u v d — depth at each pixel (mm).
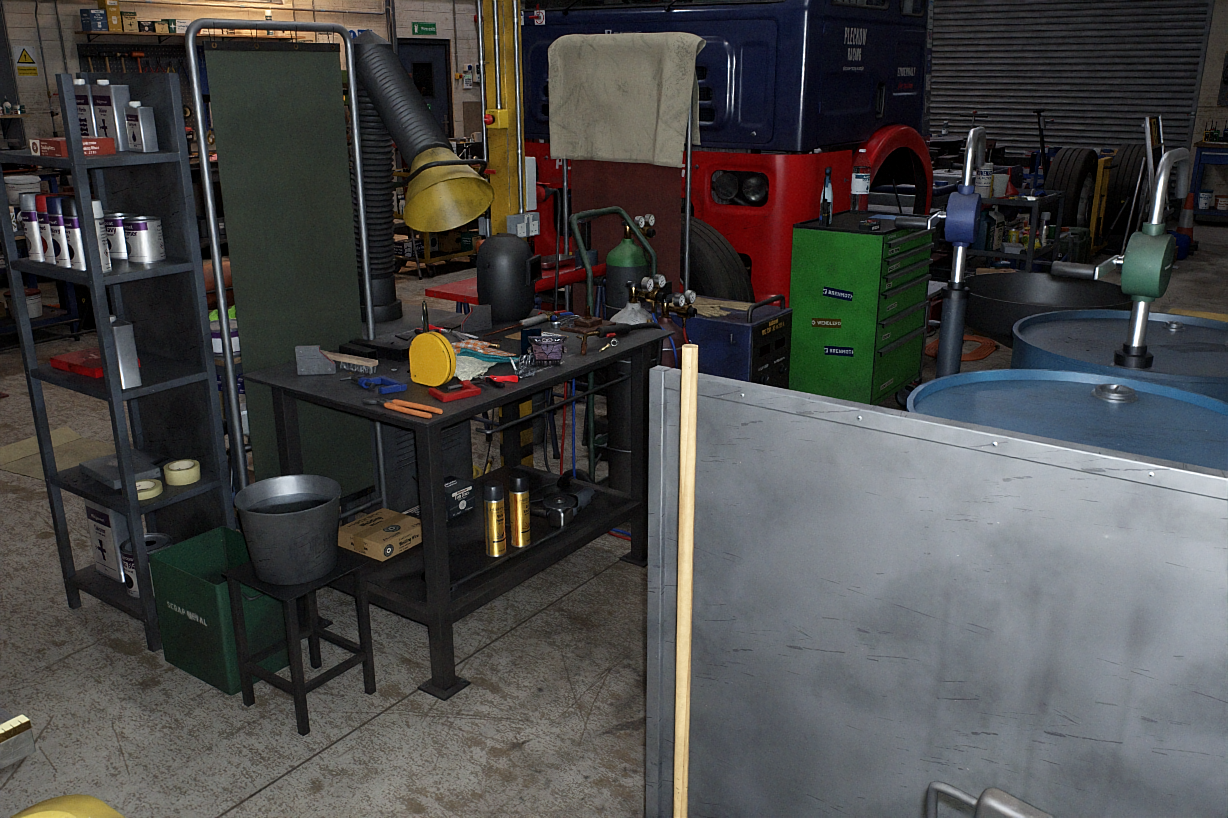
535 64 6369
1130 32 12350
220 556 3309
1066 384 1988
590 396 4057
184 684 3089
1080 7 12578
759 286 5855
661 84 4754
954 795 1156
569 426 5301
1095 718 1489
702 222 5344
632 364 3636
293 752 2783
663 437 1793
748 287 5266
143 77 3071
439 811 2562
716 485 1767
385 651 3264
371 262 3869
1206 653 1379
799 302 5135
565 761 2747
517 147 3963
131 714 2946
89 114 3137
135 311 3426
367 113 3641
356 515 4252
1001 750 1588
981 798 1135
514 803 2590
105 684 3089
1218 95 11894
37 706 2982
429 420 2722
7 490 4503
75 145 2782
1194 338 2324
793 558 1715
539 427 5026
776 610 1762
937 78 13757
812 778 1810
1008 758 1584
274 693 3045
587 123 5070
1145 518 1380
